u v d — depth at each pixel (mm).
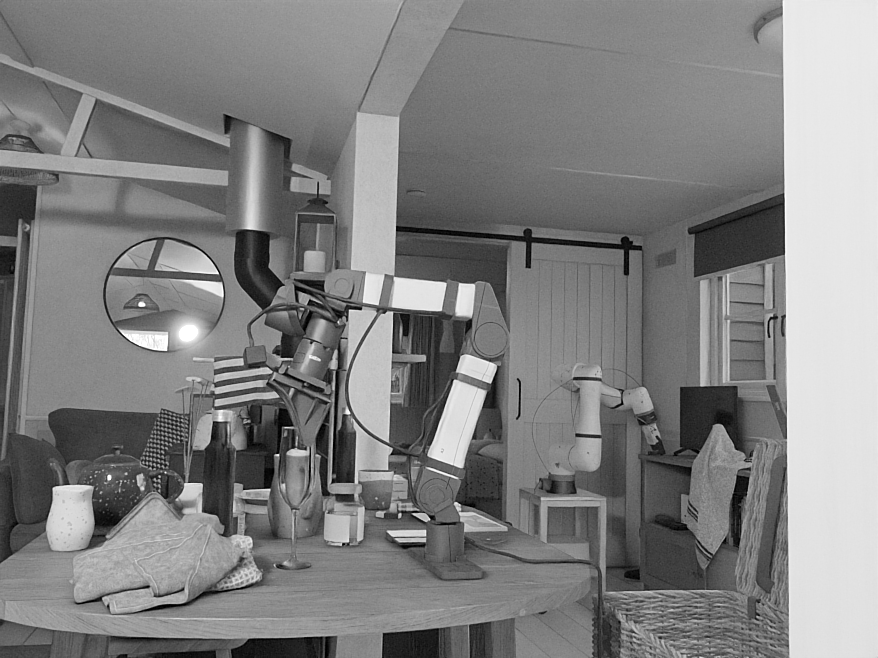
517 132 3192
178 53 2406
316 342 1257
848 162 438
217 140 3069
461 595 1084
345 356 2457
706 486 3557
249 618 948
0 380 6248
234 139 2883
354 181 2360
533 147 3376
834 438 438
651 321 4951
